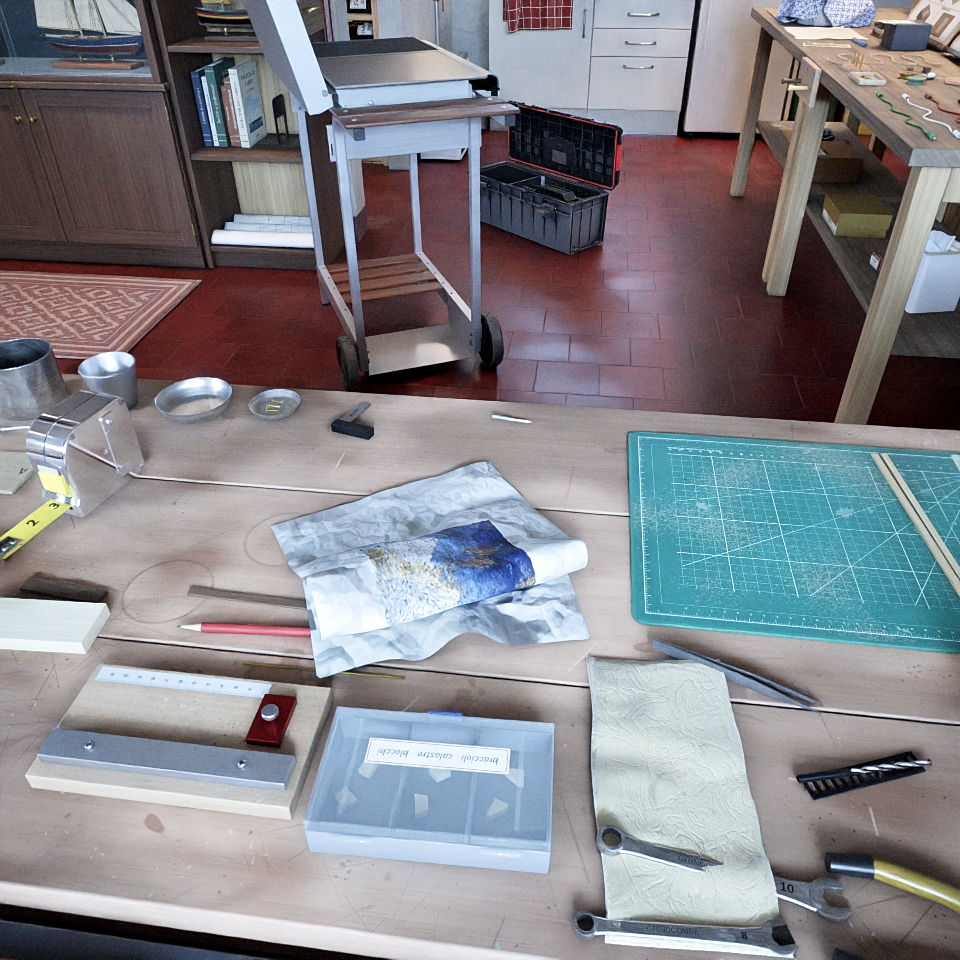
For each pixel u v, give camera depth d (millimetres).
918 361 2561
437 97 2061
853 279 2243
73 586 641
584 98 4790
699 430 826
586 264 3235
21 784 504
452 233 3534
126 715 528
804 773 506
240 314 2875
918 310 2057
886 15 3251
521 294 3001
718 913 436
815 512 713
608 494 740
